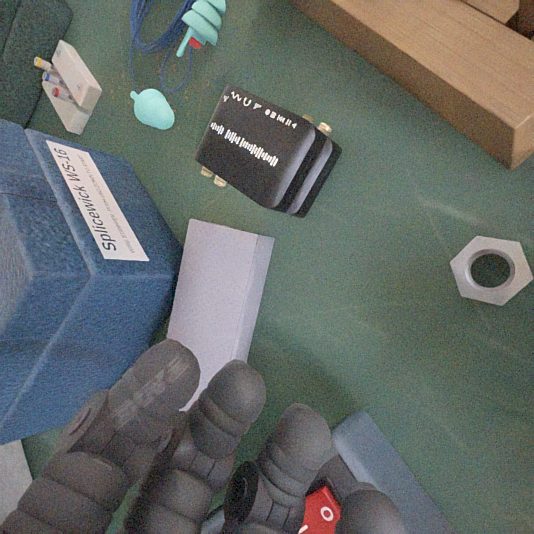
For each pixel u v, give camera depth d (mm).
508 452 173
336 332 225
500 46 128
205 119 294
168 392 67
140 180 340
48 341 233
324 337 229
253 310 246
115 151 365
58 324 225
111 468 62
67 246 213
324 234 231
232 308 229
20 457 449
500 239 164
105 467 61
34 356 237
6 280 198
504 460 174
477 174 183
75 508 56
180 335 248
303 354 237
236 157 214
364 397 214
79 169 279
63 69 399
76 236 226
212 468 77
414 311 199
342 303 223
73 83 386
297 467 76
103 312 244
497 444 176
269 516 75
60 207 237
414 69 157
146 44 341
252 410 79
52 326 223
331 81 231
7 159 232
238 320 228
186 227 303
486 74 131
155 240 280
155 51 326
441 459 189
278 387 248
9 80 430
